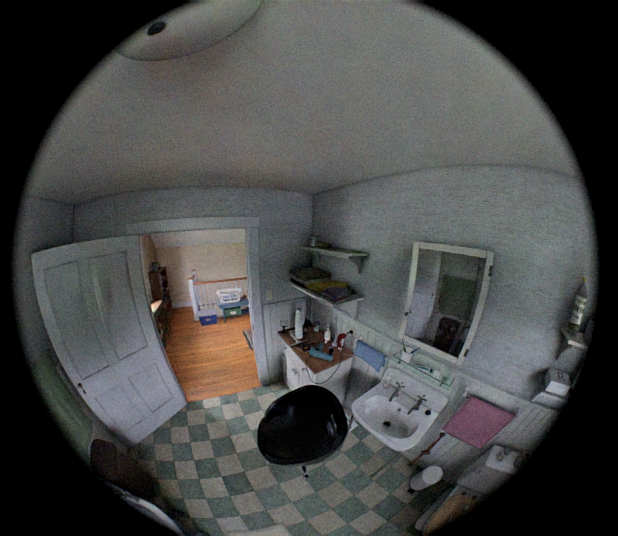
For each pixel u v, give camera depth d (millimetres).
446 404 709
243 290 5102
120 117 202
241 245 4834
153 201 1088
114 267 850
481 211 583
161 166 725
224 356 2509
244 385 1954
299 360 1543
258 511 384
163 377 1218
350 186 1401
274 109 449
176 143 542
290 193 1745
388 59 175
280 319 1953
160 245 3572
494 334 538
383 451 989
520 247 411
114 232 924
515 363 376
